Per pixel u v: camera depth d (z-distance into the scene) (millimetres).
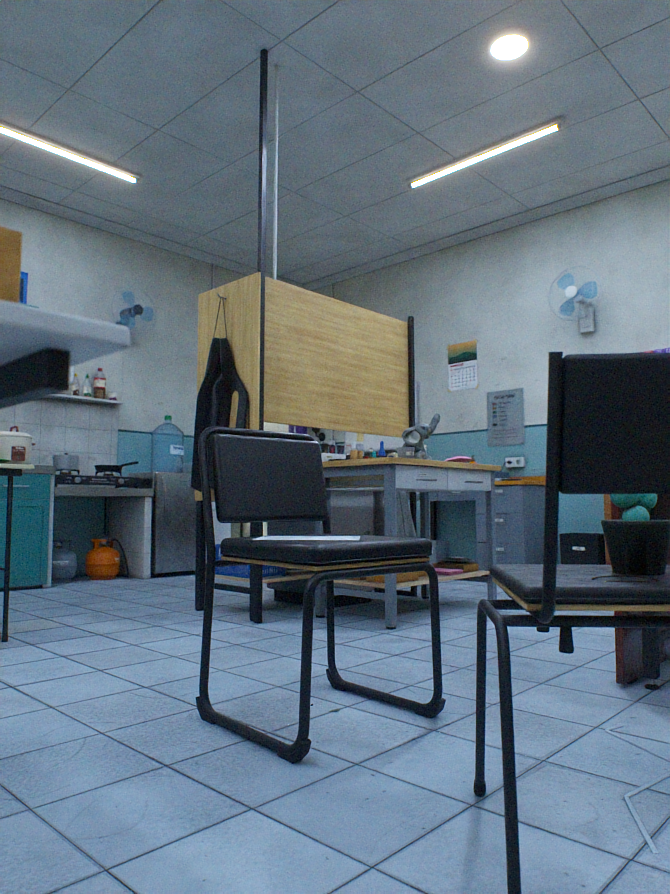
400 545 1693
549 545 911
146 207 5349
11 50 3448
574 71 3641
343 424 3778
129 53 3491
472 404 5745
